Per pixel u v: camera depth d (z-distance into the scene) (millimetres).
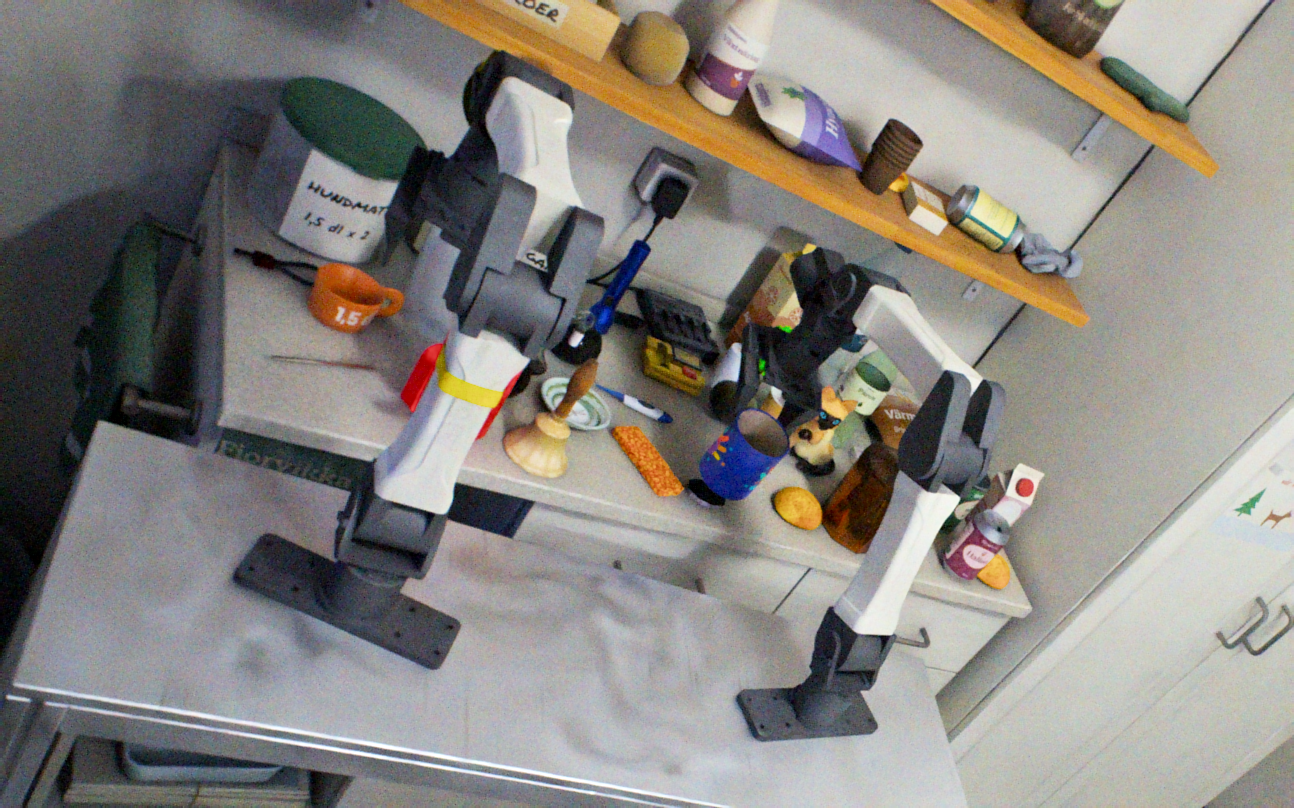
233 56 1610
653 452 1717
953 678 2232
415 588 1336
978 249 1974
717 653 1547
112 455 1235
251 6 1575
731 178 1929
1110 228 2158
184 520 1230
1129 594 2027
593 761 1317
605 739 1347
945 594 1979
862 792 1533
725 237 2002
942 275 2193
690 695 1469
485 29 1455
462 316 1095
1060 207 2165
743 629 1609
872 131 1945
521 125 1147
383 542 1214
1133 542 1972
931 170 2029
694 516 1698
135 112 1626
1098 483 2056
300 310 1517
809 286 1582
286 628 1212
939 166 2028
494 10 1490
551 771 1276
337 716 1178
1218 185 1992
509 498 1650
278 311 1493
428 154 1347
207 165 1696
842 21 1804
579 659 1403
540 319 1102
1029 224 2171
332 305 1503
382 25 1631
